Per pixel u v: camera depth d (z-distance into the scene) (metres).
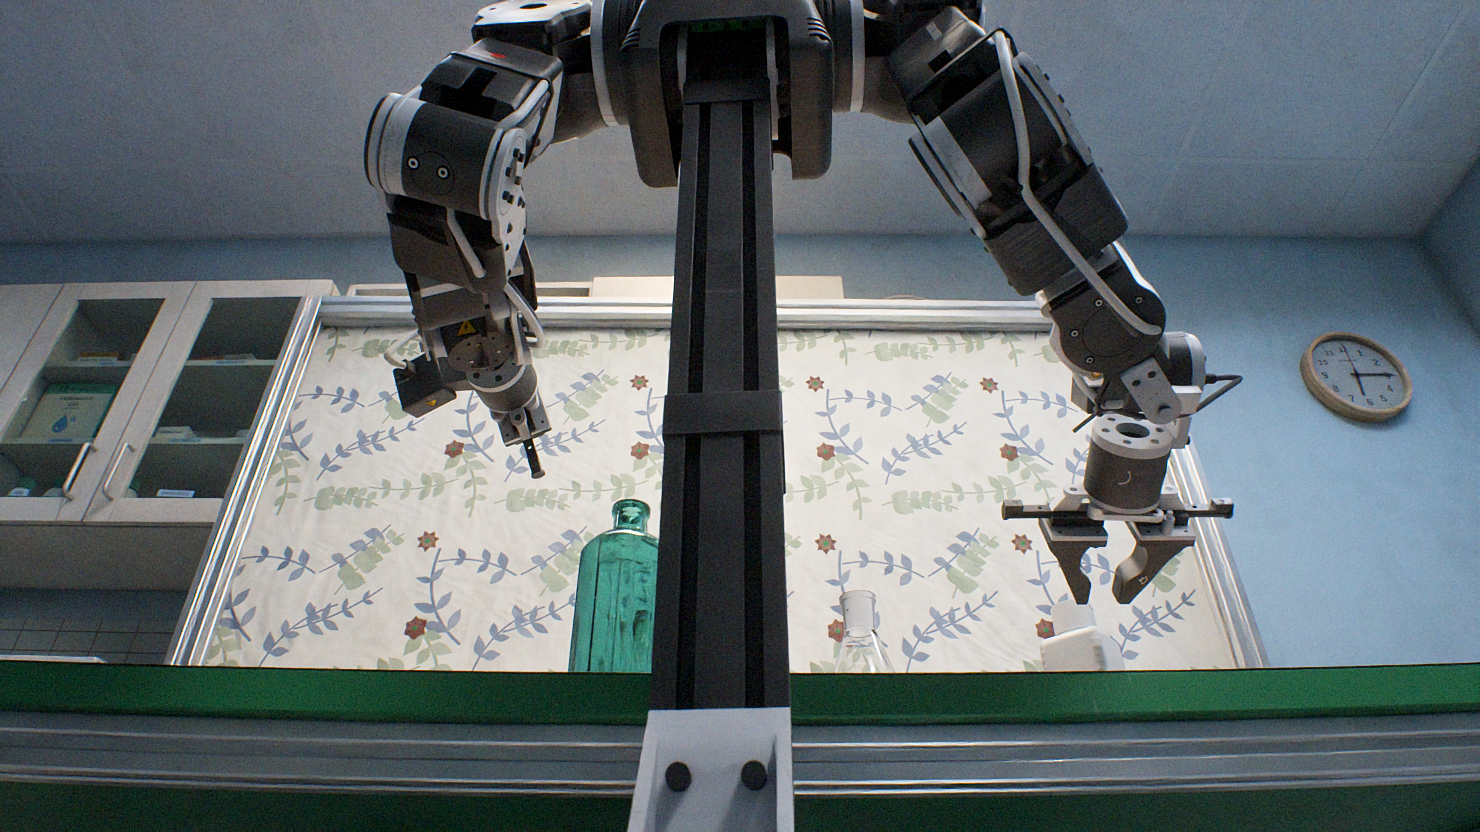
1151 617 1.321
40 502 1.911
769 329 0.499
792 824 0.316
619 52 0.629
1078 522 0.675
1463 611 2.114
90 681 0.518
